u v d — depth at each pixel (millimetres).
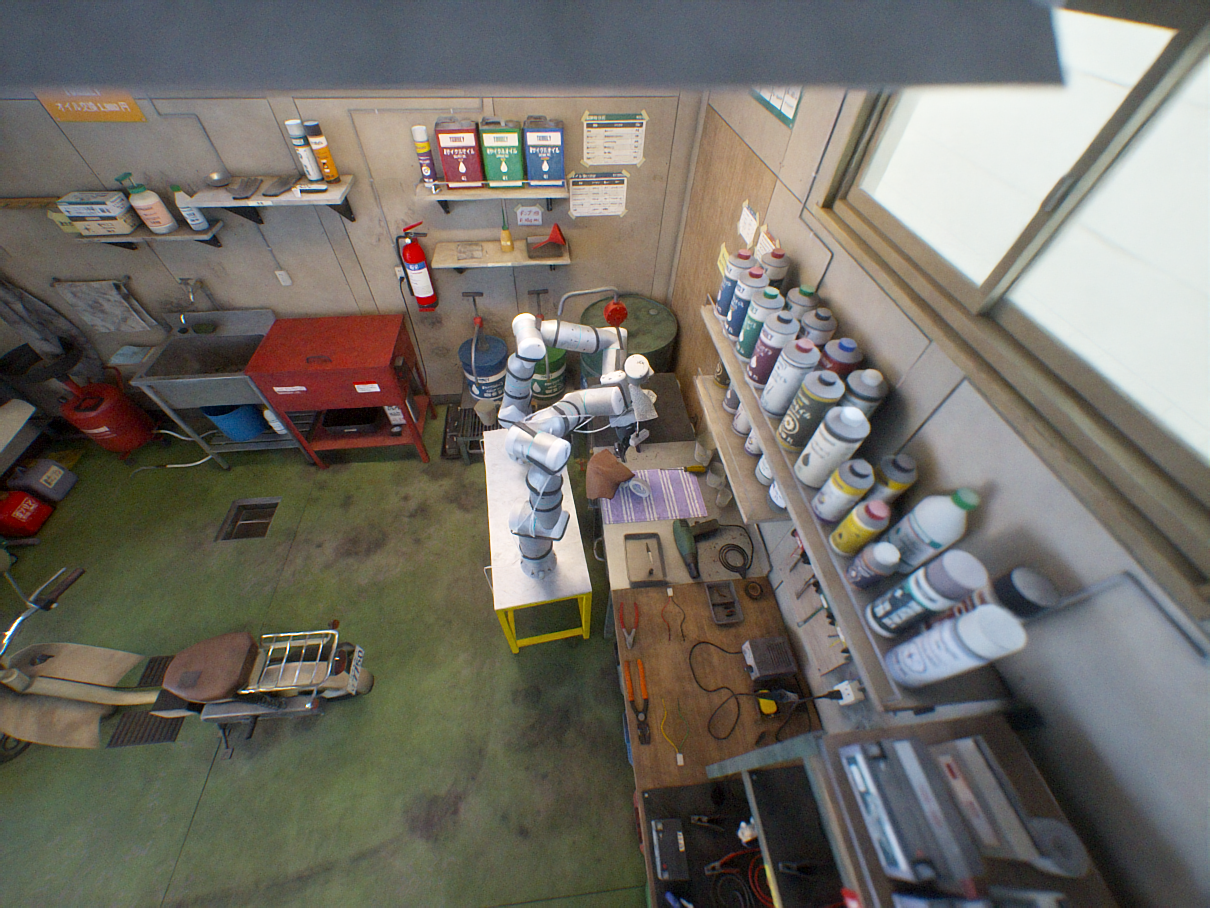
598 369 2619
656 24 264
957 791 676
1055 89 279
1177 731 571
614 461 2010
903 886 624
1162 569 573
